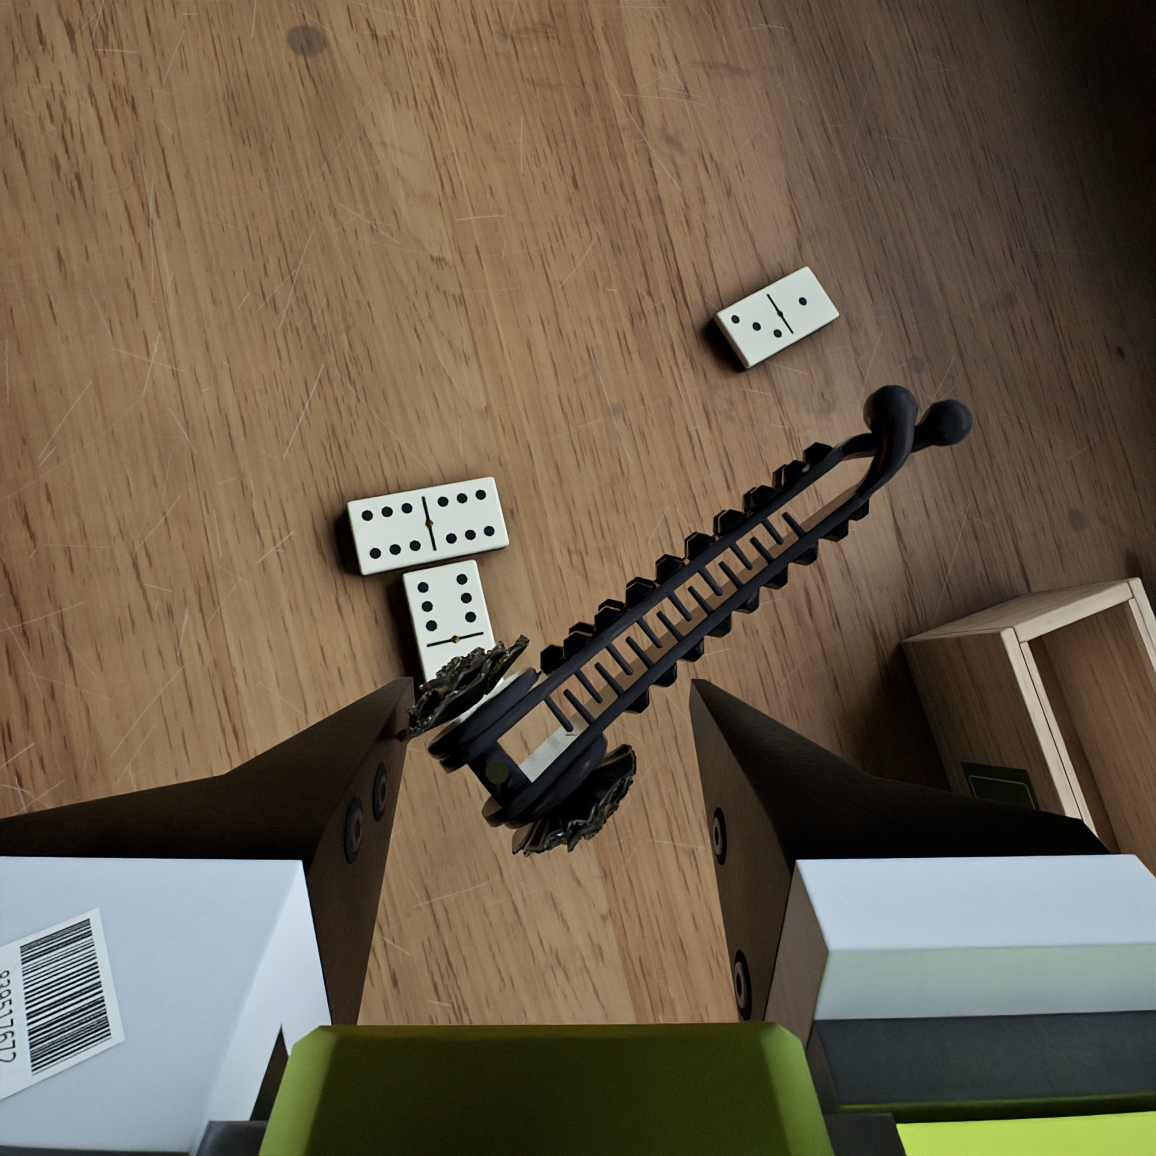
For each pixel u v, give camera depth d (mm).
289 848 83
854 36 336
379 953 226
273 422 246
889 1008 74
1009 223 339
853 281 312
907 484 300
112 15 256
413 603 238
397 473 252
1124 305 347
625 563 266
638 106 301
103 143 248
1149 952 71
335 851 90
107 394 235
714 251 298
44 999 63
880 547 292
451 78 284
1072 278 342
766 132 315
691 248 295
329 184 265
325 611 239
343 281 260
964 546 302
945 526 301
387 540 240
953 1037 72
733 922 106
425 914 231
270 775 98
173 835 84
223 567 234
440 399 260
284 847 83
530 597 256
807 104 323
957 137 340
